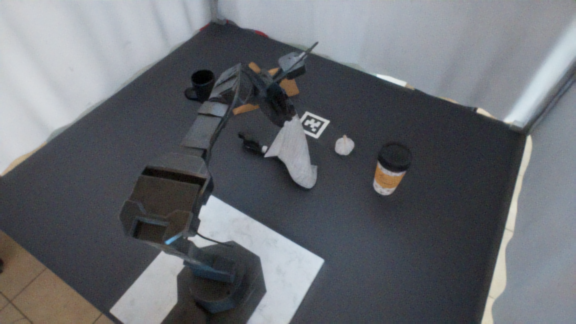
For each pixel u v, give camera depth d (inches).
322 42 54.17
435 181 40.48
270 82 28.66
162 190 18.34
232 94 23.55
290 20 54.47
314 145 43.92
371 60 51.39
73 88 45.25
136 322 30.62
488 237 36.12
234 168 41.72
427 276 33.63
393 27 46.23
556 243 26.98
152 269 33.55
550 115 41.07
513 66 41.73
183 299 31.48
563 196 28.66
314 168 41.42
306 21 53.68
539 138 42.27
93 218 37.61
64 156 42.92
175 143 44.18
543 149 38.93
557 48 37.57
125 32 48.63
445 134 45.02
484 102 47.05
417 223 37.14
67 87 44.51
